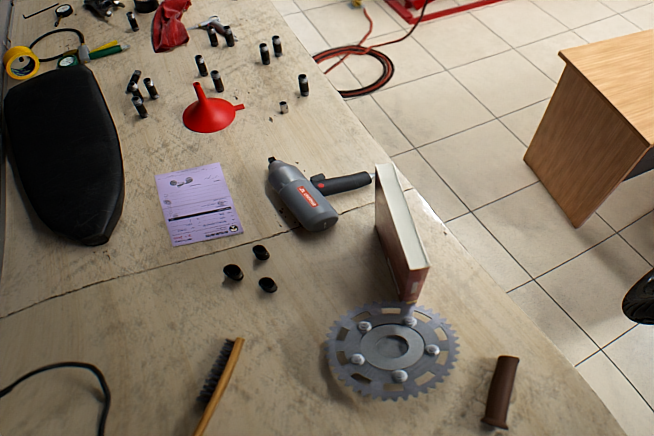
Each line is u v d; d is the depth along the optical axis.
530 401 0.635
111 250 0.821
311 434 0.590
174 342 0.683
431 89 2.454
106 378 0.631
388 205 0.706
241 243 0.884
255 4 1.558
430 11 2.997
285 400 0.623
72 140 0.984
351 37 2.758
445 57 2.658
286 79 1.288
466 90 2.459
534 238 1.773
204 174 1.016
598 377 1.270
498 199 1.933
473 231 1.800
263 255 0.841
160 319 0.715
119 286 0.758
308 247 0.892
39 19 1.433
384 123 2.256
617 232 1.786
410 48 2.706
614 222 1.827
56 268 0.767
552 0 3.166
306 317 0.758
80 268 0.775
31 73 1.208
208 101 1.129
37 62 1.211
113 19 1.456
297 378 0.654
